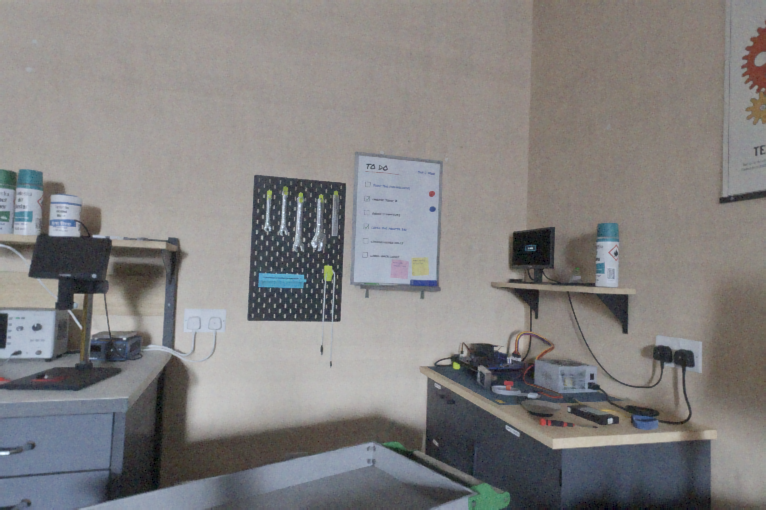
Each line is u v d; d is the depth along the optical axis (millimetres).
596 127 1795
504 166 2182
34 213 1506
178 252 1795
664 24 1527
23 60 1678
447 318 2085
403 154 2050
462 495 967
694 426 1316
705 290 1348
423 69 2085
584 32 1888
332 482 1096
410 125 2062
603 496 1205
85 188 1717
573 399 1530
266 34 1905
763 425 1189
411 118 2064
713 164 1343
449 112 2114
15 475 1066
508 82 2198
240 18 1880
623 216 1646
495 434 1476
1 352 1419
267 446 1864
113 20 1757
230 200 1851
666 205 1483
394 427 2006
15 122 1666
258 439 1856
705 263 1351
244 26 1883
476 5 2164
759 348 1205
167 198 1790
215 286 1827
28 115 1677
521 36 2223
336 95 1976
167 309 1733
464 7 2147
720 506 1284
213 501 969
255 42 1893
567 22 1993
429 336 2060
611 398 1584
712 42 1367
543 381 1711
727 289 1288
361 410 1970
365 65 2014
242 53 1878
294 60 1933
